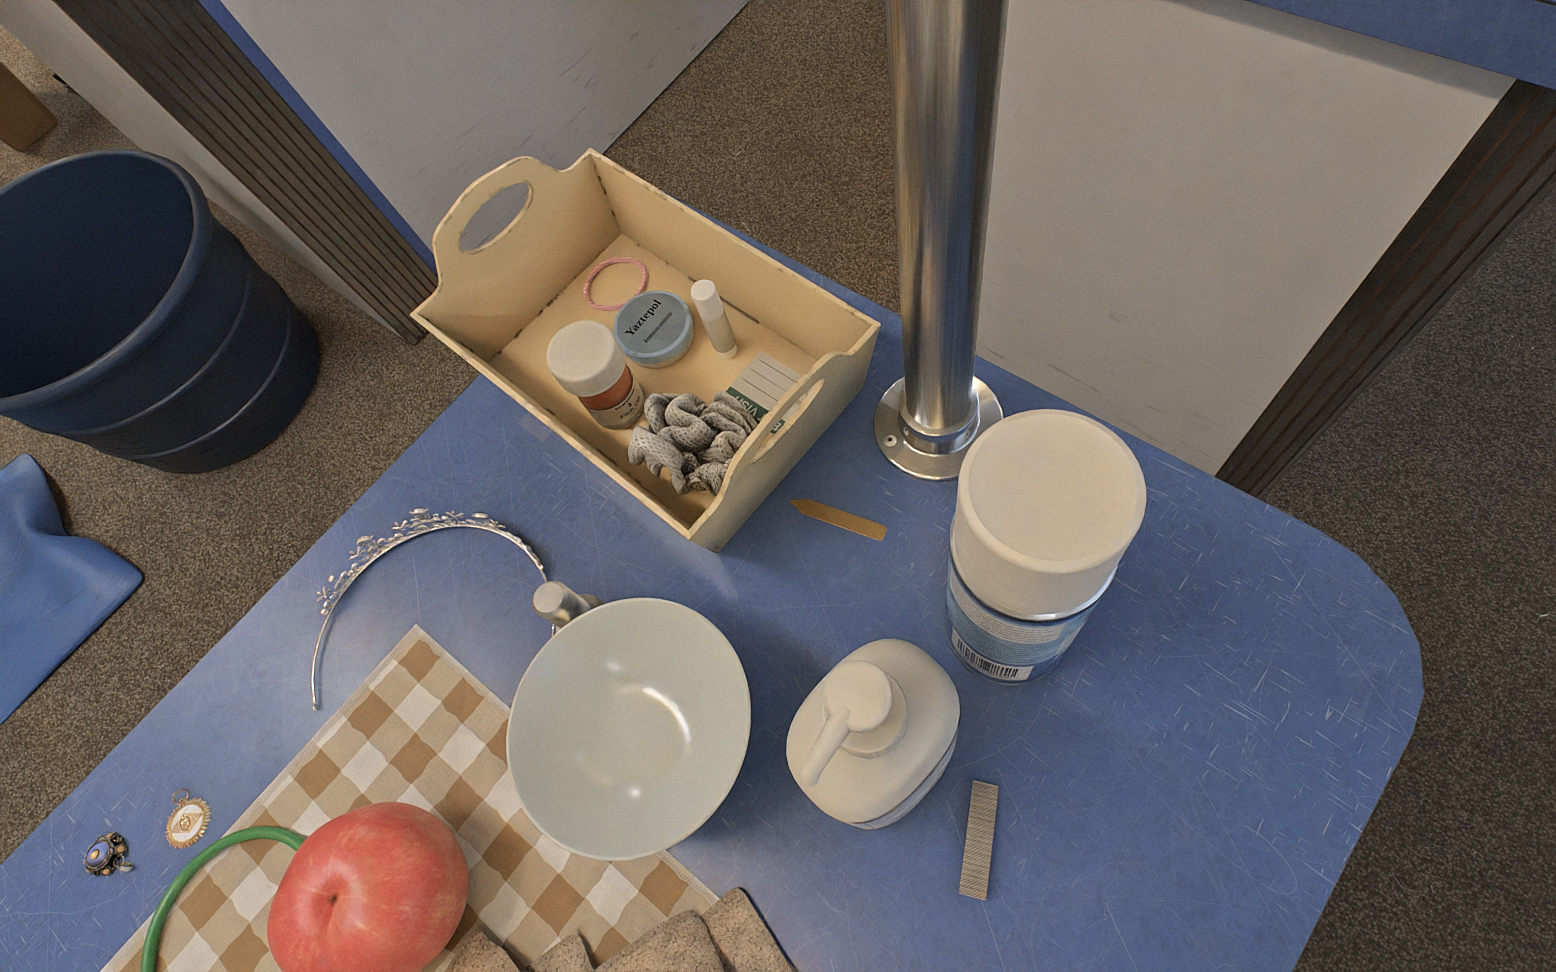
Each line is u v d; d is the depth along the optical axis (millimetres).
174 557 1678
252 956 453
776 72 1981
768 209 1815
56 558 1627
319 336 1861
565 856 448
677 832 380
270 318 1660
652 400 504
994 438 298
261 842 477
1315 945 1139
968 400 473
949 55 260
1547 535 1305
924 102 278
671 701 435
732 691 409
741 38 2047
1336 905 1154
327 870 391
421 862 400
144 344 1403
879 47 1961
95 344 1795
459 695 494
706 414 510
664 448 477
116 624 1635
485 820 462
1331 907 1154
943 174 304
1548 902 1122
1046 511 284
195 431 1611
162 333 1438
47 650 1602
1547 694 1218
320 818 477
